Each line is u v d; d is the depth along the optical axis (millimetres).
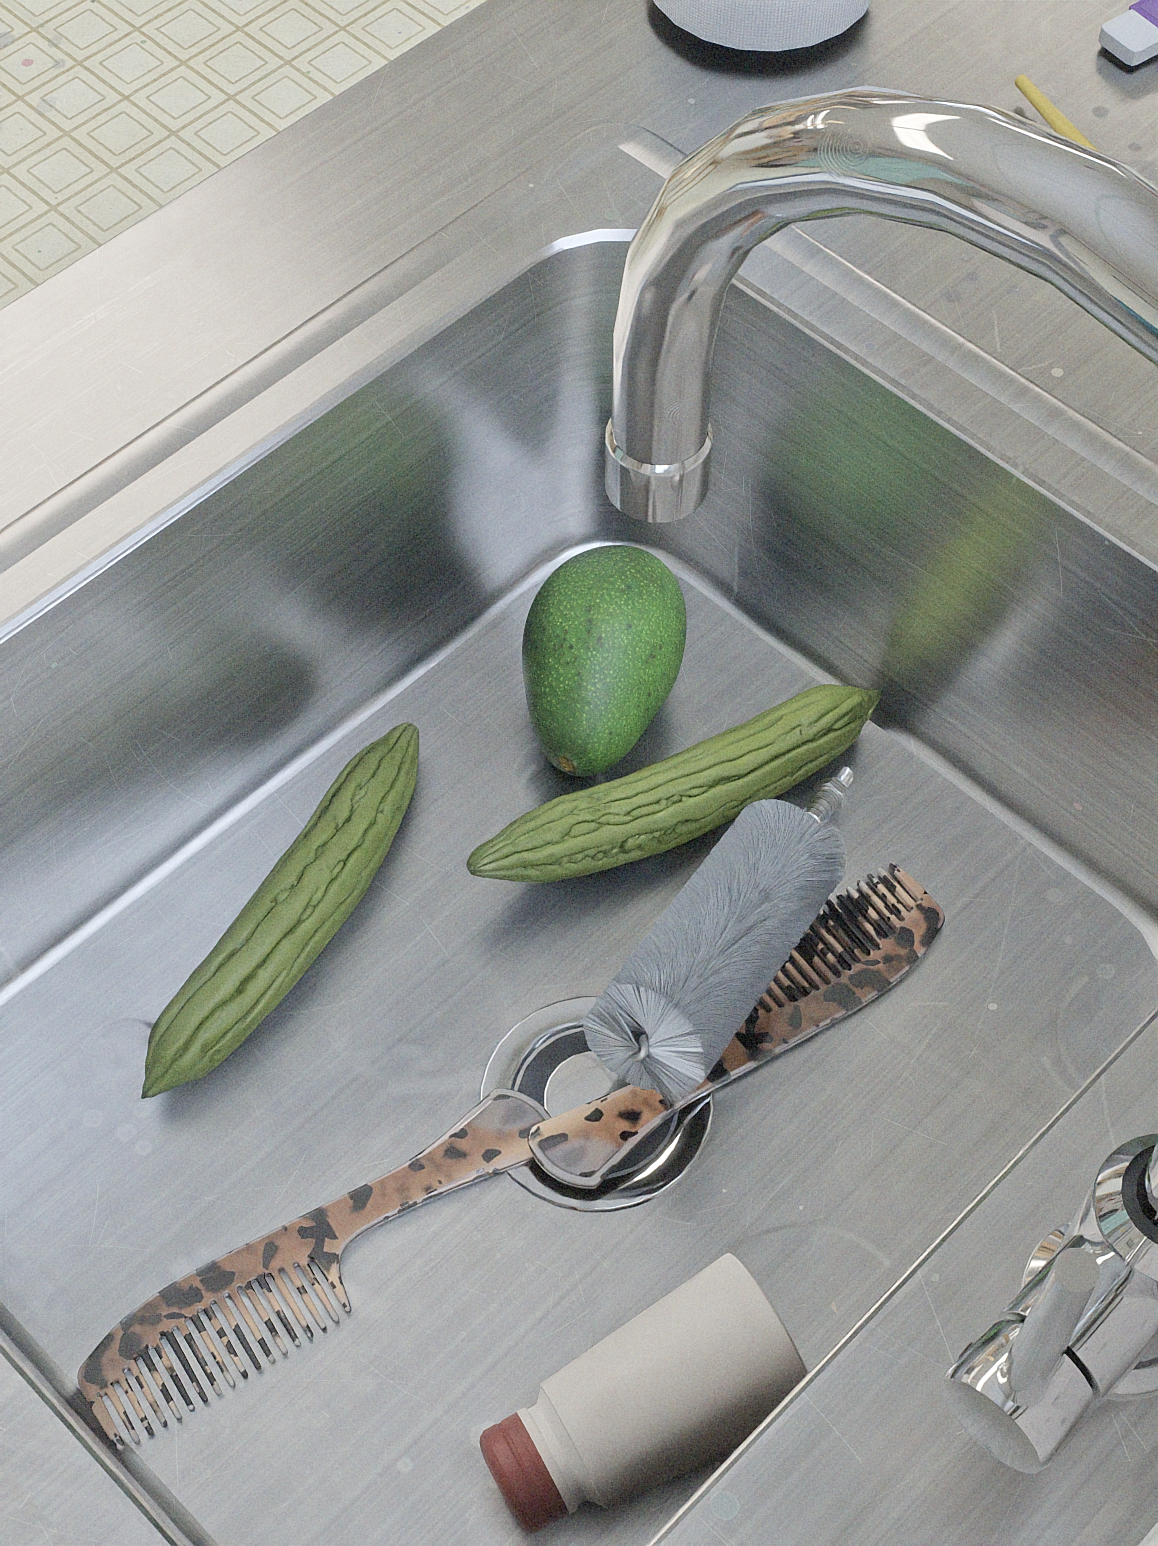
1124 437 815
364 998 879
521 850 869
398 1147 843
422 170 895
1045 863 913
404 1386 793
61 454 811
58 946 889
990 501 825
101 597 790
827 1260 818
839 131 395
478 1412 787
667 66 930
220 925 897
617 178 889
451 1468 777
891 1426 612
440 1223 827
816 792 916
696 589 992
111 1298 811
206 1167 839
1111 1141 659
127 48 2326
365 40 2333
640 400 495
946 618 884
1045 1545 594
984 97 919
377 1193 828
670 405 494
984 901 903
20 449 813
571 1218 828
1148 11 930
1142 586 792
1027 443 811
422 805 929
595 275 887
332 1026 872
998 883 907
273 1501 770
